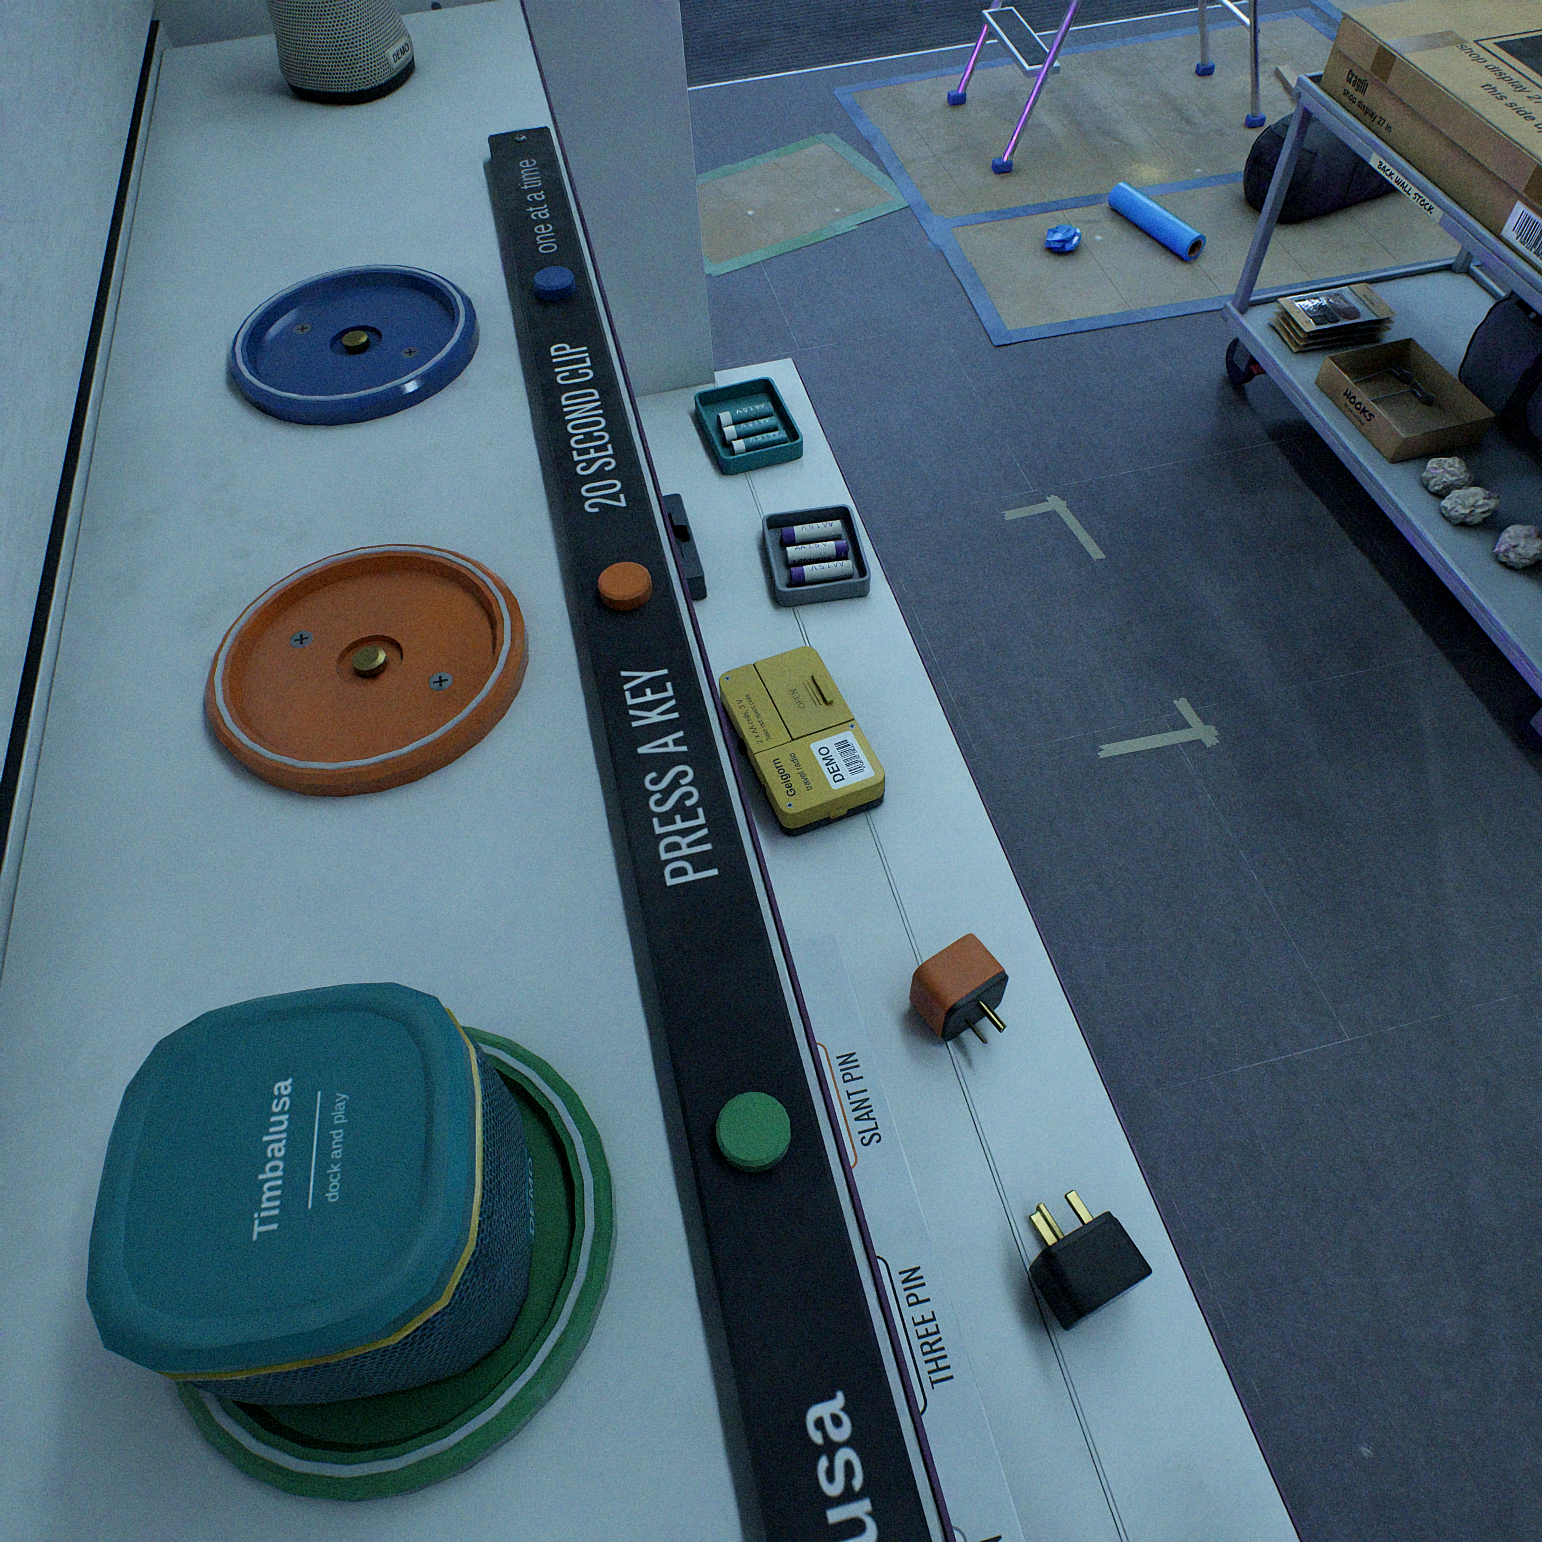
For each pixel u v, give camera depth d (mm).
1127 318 2602
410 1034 234
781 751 750
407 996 239
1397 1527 1259
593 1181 281
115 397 496
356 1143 221
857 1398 249
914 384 2495
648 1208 286
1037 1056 653
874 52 3458
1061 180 2973
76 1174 297
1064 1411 549
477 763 370
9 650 378
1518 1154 1486
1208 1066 1573
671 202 895
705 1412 259
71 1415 264
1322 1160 1492
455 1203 215
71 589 426
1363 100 1875
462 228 566
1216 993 1635
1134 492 2261
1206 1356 560
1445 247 2716
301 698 384
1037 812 1829
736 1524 246
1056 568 2147
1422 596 2066
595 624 388
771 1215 272
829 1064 610
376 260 552
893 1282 545
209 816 362
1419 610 2047
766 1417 247
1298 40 3387
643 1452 255
